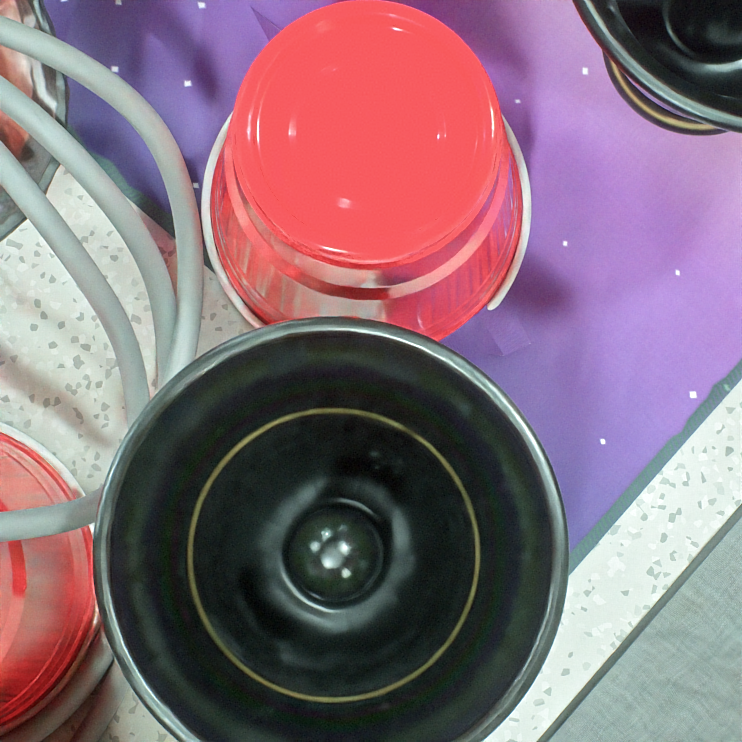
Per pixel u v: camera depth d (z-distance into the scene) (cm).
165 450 46.6
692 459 58.2
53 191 58.7
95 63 50.2
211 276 58.5
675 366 58.3
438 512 53.5
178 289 53.7
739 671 84.5
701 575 84.9
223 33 59.1
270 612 53.9
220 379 46.4
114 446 58.0
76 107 58.8
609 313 58.5
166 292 53.2
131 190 58.6
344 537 48.7
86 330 58.3
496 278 57.4
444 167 48.3
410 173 48.2
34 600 51.5
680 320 58.5
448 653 48.9
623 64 46.4
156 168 58.7
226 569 53.3
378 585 54.3
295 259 49.6
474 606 49.1
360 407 49.6
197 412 46.8
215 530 52.1
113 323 51.9
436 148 48.3
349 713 48.2
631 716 84.3
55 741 57.2
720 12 52.1
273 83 48.4
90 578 56.9
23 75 51.5
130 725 57.3
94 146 58.7
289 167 48.3
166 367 55.1
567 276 58.6
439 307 54.4
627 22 55.2
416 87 48.4
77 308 58.4
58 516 48.1
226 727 45.9
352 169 48.2
